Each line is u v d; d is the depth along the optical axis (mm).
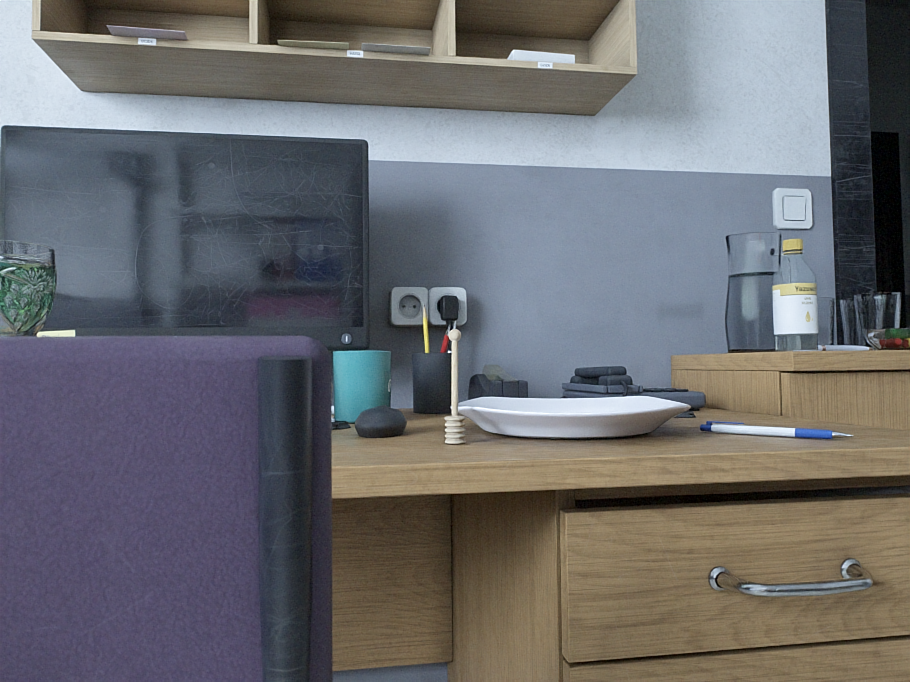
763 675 598
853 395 971
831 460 584
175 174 997
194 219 998
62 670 271
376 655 1121
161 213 991
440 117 1262
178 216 995
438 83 1148
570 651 572
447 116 1265
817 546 611
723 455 569
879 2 3918
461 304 1206
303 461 281
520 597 712
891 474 593
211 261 999
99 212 978
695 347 1321
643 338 1305
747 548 601
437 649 1137
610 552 581
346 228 1032
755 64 1369
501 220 1272
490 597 855
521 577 708
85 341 282
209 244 1000
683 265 1325
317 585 294
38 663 269
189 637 281
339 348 1025
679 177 1332
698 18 1354
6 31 1151
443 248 1252
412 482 527
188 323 990
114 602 276
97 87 1148
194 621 282
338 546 1119
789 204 1353
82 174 976
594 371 1114
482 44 1273
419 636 1133
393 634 1127
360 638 1118
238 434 289
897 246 3891
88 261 973
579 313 1288
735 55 1363
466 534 1016
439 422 905
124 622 276
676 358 1272
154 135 995
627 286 1305
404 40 1250
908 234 3923
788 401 957
